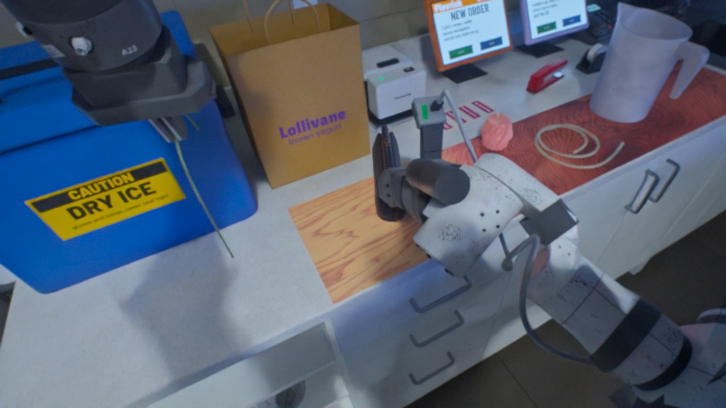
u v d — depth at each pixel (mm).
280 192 807
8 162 494
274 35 776
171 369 541
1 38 744
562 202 334
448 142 901
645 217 1160
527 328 337
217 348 560
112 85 307
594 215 932
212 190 671
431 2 977
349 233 707
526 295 353
